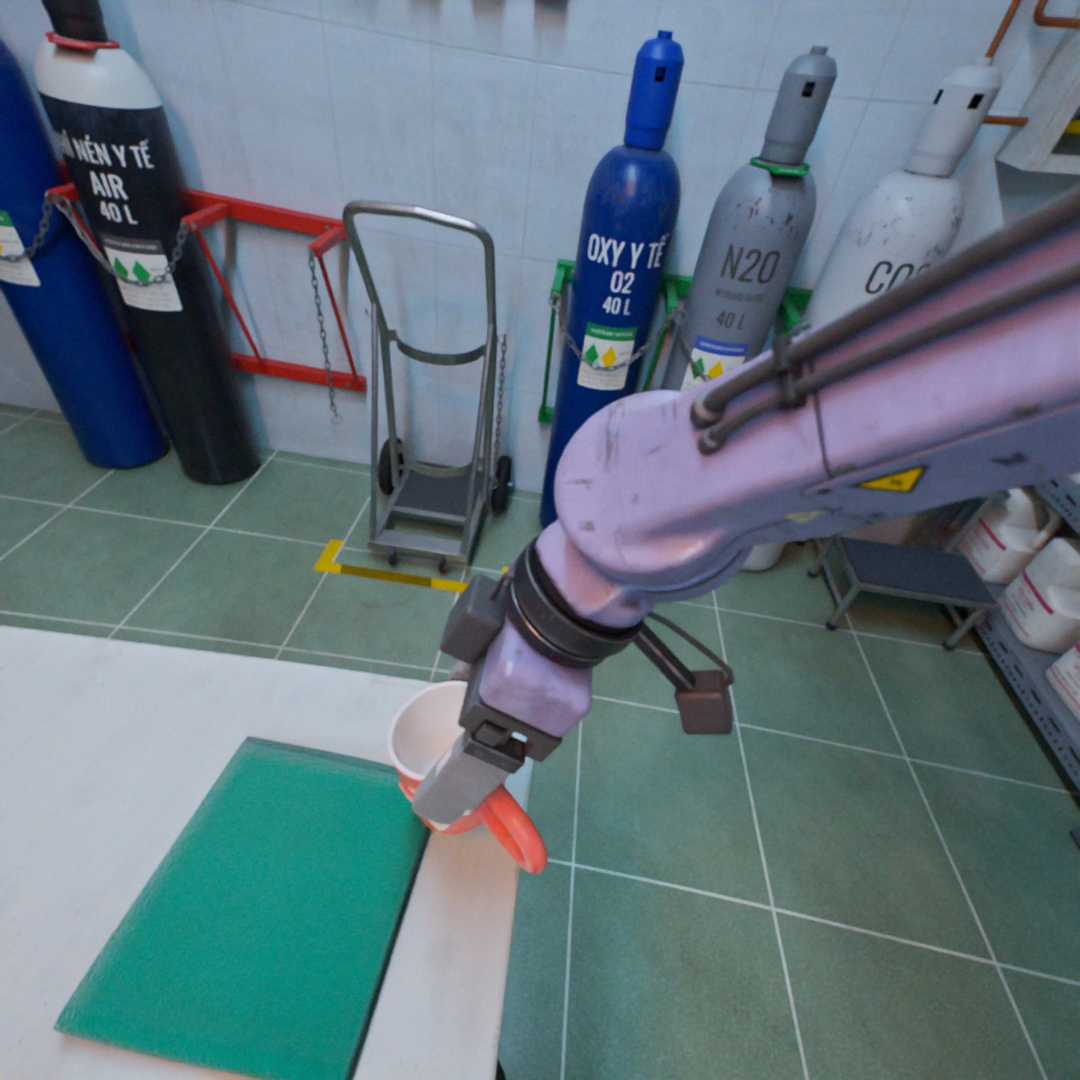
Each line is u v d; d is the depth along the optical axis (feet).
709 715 0.980
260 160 5.512
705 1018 3.689
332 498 6.847
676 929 3.985
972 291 0.520
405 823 1.352
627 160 4.496
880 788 4.890
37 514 6.196
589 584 0.867
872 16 4.525
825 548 6.424
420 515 6.344
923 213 4.439
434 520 6.364
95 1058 1.091
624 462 0.783
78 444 6.703
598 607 0.852
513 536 6.675
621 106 4.941
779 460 0.614
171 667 1.636
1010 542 5.942
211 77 5.207
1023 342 0.484
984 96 4.197
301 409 7.035
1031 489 5.911
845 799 4.781
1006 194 5.067
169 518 6.333
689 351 5.249
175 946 1.166
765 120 4.905
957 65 4.640
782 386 0.608
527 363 6.320
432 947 1.228
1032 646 5.554
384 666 5.198
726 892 4.180
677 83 4.333
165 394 6.084
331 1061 1.082
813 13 4.539
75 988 1.154
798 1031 3.712
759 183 4.484
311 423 7.139
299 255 5.955
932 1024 3.831
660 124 4.424
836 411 0.582
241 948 1.171
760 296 4.830
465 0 4.699
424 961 1.211
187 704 1.560
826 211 5.225
